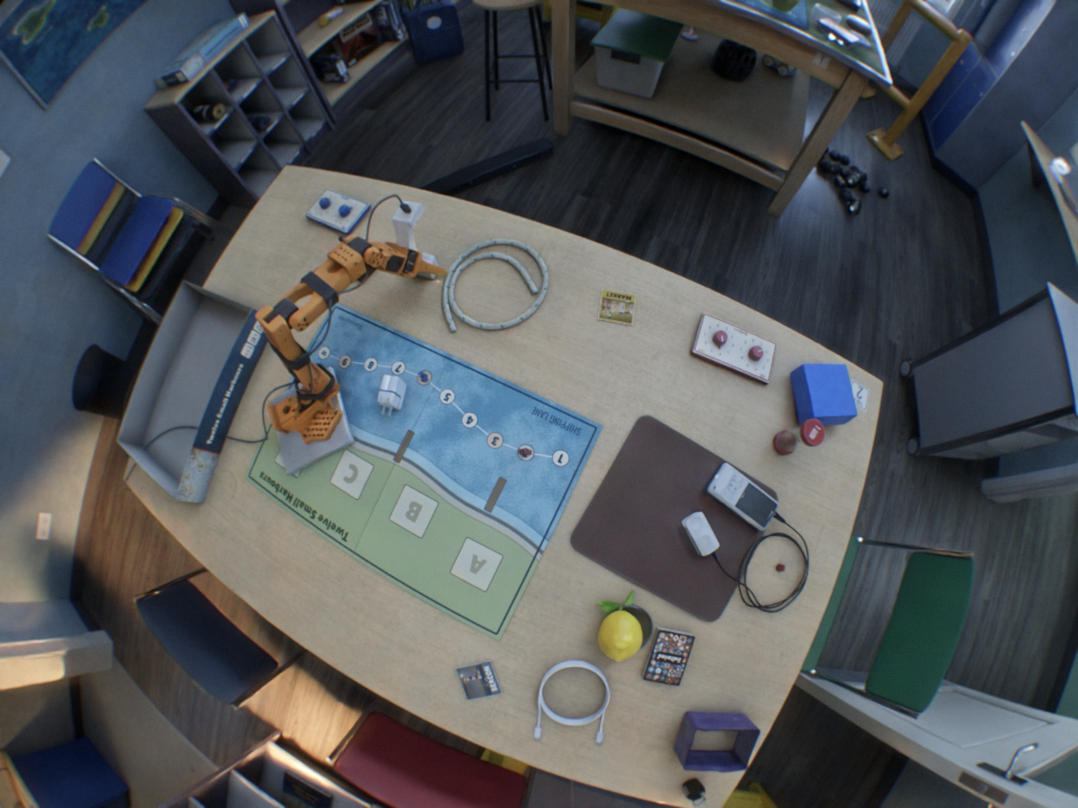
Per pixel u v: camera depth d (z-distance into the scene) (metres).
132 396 0.621
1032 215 1.146
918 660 0.624
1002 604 1.260
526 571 0.641
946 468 1.410
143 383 0.645
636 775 0.568
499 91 1.809
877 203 1.690
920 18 1.308
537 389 0.700
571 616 0.629
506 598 0.632
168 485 0.607
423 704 0.596
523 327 0.722
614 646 0.556
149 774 1.052
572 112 1.570
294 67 1.305
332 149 1.750
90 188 0.805
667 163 1.692
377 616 0.626
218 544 0.644
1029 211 1.168
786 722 1.225
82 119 0.586
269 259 0.764
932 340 1.532
